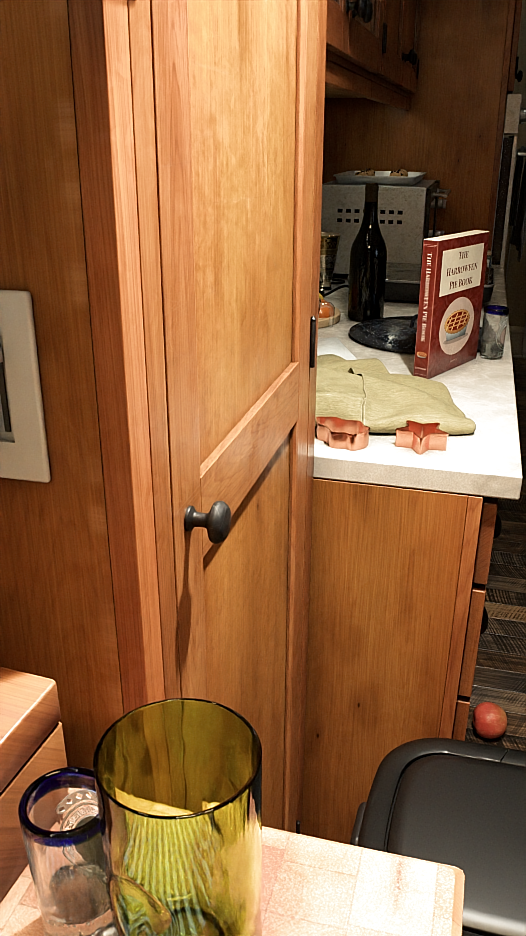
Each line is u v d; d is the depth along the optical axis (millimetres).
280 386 811
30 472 475
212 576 674
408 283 1924
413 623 1102
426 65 2409
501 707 1943
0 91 396
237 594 763
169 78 453
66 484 479
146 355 466
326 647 1156
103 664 527
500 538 2759
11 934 414
